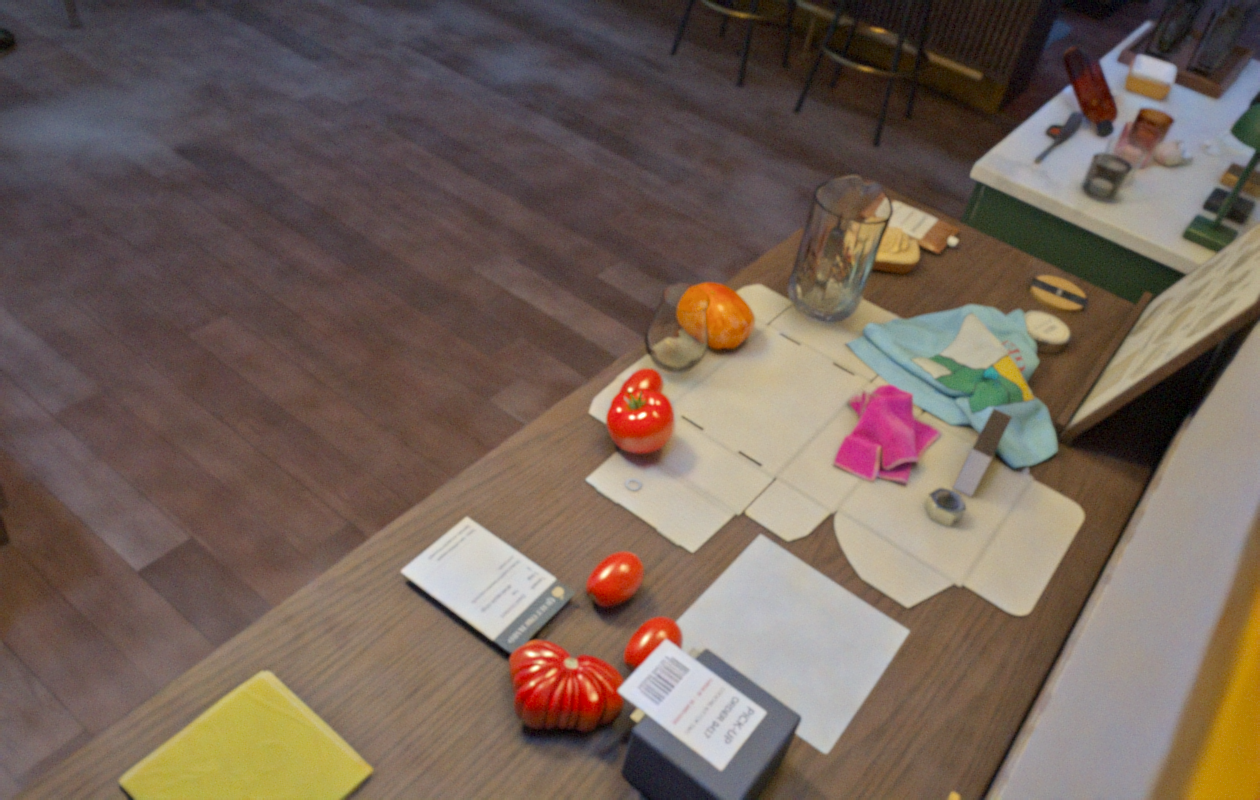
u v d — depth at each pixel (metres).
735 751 0.914
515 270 3.046
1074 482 1.368
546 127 3.739
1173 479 1.070
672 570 1.156
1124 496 1.361
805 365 1.468
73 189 3.028
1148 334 1.507
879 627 1.137
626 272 3.122
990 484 1.336
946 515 1.257
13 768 1.751
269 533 2.197
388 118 3.619
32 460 2.252
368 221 3.126
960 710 1.072
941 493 1.279
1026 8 4.145
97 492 2.213
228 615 2.034
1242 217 1.906
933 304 1.640
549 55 4.204
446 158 3.471
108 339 2.573
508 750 0.966
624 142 3.741
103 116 3.355
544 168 3.517
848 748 1.020
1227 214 1.919
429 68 3.957
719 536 1.205
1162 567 0.724
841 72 4.513
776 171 3.742
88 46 3.694
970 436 1.403
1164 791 0.233
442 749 0.957
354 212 3.151
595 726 0.973
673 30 4.590
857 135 4.063
